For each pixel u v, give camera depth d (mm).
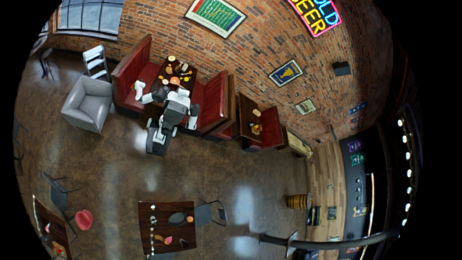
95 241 861
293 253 3731
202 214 1857
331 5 565
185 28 1544
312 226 4923
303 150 4869
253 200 3210
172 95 1232
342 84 2046
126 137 1892
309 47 1554
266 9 1137
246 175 3334
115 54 1742
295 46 1637
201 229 2140
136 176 1814
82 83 1023
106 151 1595
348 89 2100
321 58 1669
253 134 2800
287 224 3920
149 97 1161
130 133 1956
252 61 2149
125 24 1200
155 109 2388
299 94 2806
